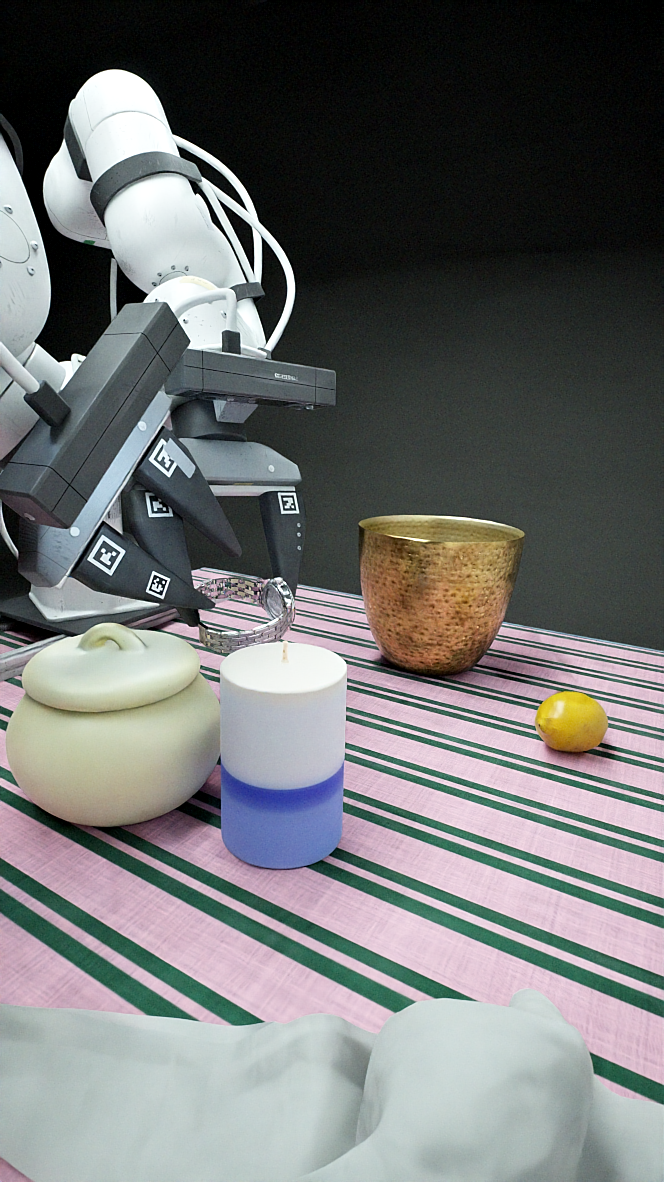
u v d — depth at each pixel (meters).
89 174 0.505
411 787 0.418
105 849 0.345
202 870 0.332
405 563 0.545
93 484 0.271
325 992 0.261
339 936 0.291
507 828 0.377
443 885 0.327
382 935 0.292
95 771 0.329
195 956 0.276
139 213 0.445
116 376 0.270
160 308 0.287
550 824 0.381
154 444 0.380
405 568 0.547
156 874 0.327
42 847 0.343
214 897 0.313
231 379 0.383
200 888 0.318
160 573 0.387
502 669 0.634
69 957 0.272
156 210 0.446
